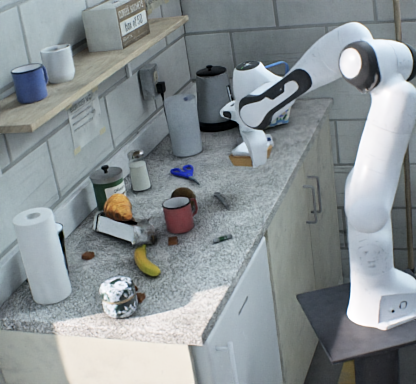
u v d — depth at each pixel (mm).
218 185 2579
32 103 2004
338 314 2092
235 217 2342
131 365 1917
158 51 3087
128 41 2444
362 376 2115
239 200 2448
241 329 2117
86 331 1917
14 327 1994
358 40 1881
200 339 1812
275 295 2478
